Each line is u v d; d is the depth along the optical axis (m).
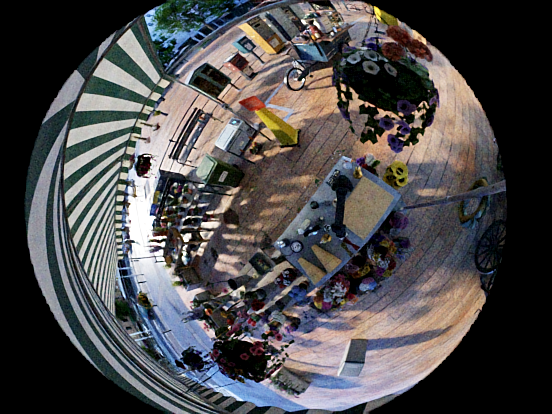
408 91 0.161
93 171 0.723
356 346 1.311
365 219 1.086
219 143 2.289
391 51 0.083
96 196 0.922
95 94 0.236
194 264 3.783
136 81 0.612
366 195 1.090
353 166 1.172
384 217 1.006
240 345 0.498
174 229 3.024
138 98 0.923
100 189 1.000
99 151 0.702
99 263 1.093
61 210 0.275
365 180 1.097
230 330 0.603
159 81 1.108
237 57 2.368
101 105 0.377
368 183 1.082
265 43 2.307
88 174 0.639
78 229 0.572
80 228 0.610
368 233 1.063
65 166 0.273
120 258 2.383
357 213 1.128
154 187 3.727
